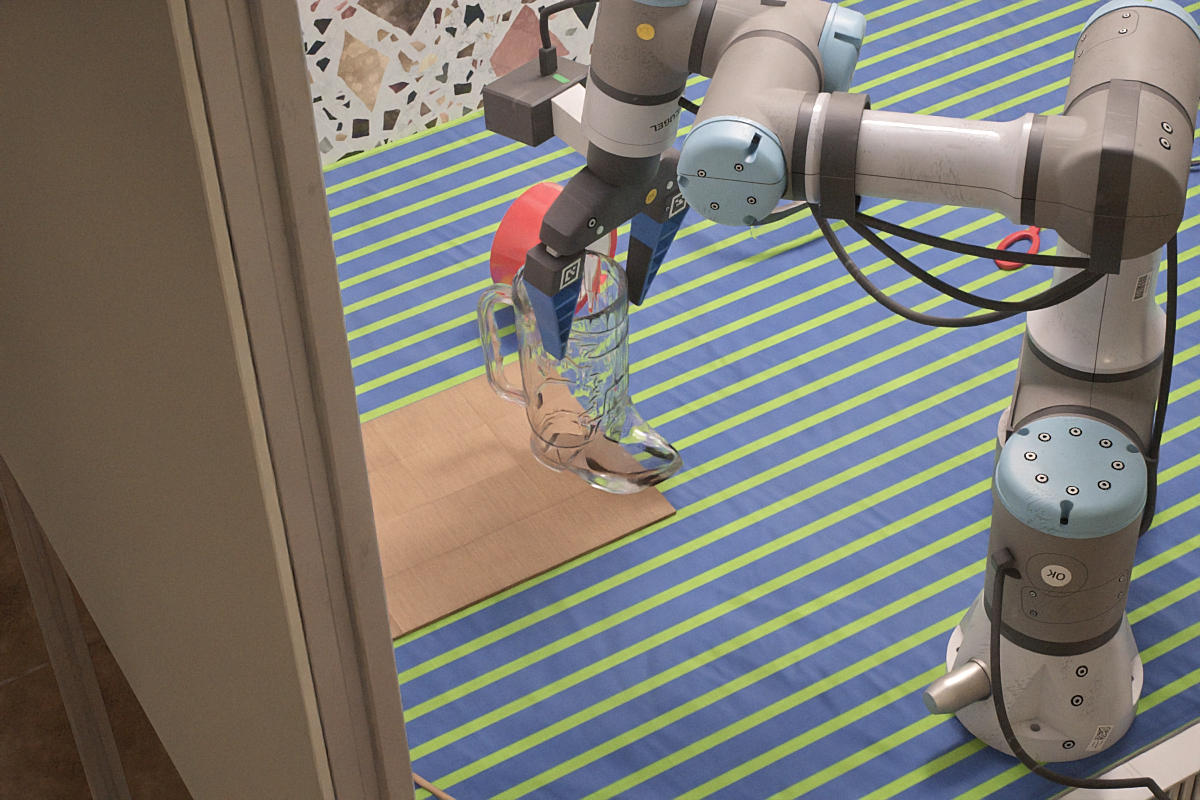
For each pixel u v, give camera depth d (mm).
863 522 1574
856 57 1320
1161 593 1512
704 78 2011
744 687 1463
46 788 2546
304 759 1010
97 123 898
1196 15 2059
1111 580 1330
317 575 920
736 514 1585
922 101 1970
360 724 1004
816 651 1484
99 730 2128
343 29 1858
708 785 1402
